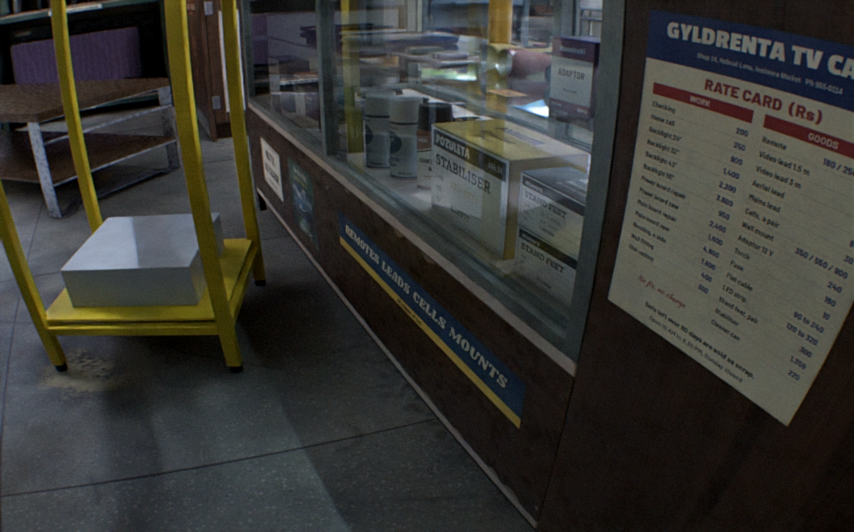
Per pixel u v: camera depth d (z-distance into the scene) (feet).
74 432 3.371
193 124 3.067
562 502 2.260
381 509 2.944
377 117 3.607
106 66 11.430
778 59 1.040
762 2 1.019
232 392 3.811
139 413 3.579
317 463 3.250
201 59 8.785
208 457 3.258
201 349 4.242
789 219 1.138
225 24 3.887
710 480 1.495
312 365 4.096
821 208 1.061
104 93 6.589
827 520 1.139
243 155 4.444
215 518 2.838
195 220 3.369
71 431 3.377
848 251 1.027
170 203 6.873
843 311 1.063
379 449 3.364
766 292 1.236
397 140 3.498
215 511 2.884
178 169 8.056
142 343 4.291
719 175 1.277
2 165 7.001
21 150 7.642
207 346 4.278
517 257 2.520
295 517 2.876
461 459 3.289
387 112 3.600
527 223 2.398
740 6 1.070
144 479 3.060
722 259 1.332
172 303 3.890
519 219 2.445
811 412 1.171
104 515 2.784
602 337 1.822
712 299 1.388
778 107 1.082
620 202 1.605
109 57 11.360
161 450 3.287
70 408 3.577
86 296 3.820
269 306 4.792
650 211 1.509
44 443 3.254
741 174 1.220
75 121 4.172
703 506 1.532
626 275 1.655
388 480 3.139
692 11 1.185
